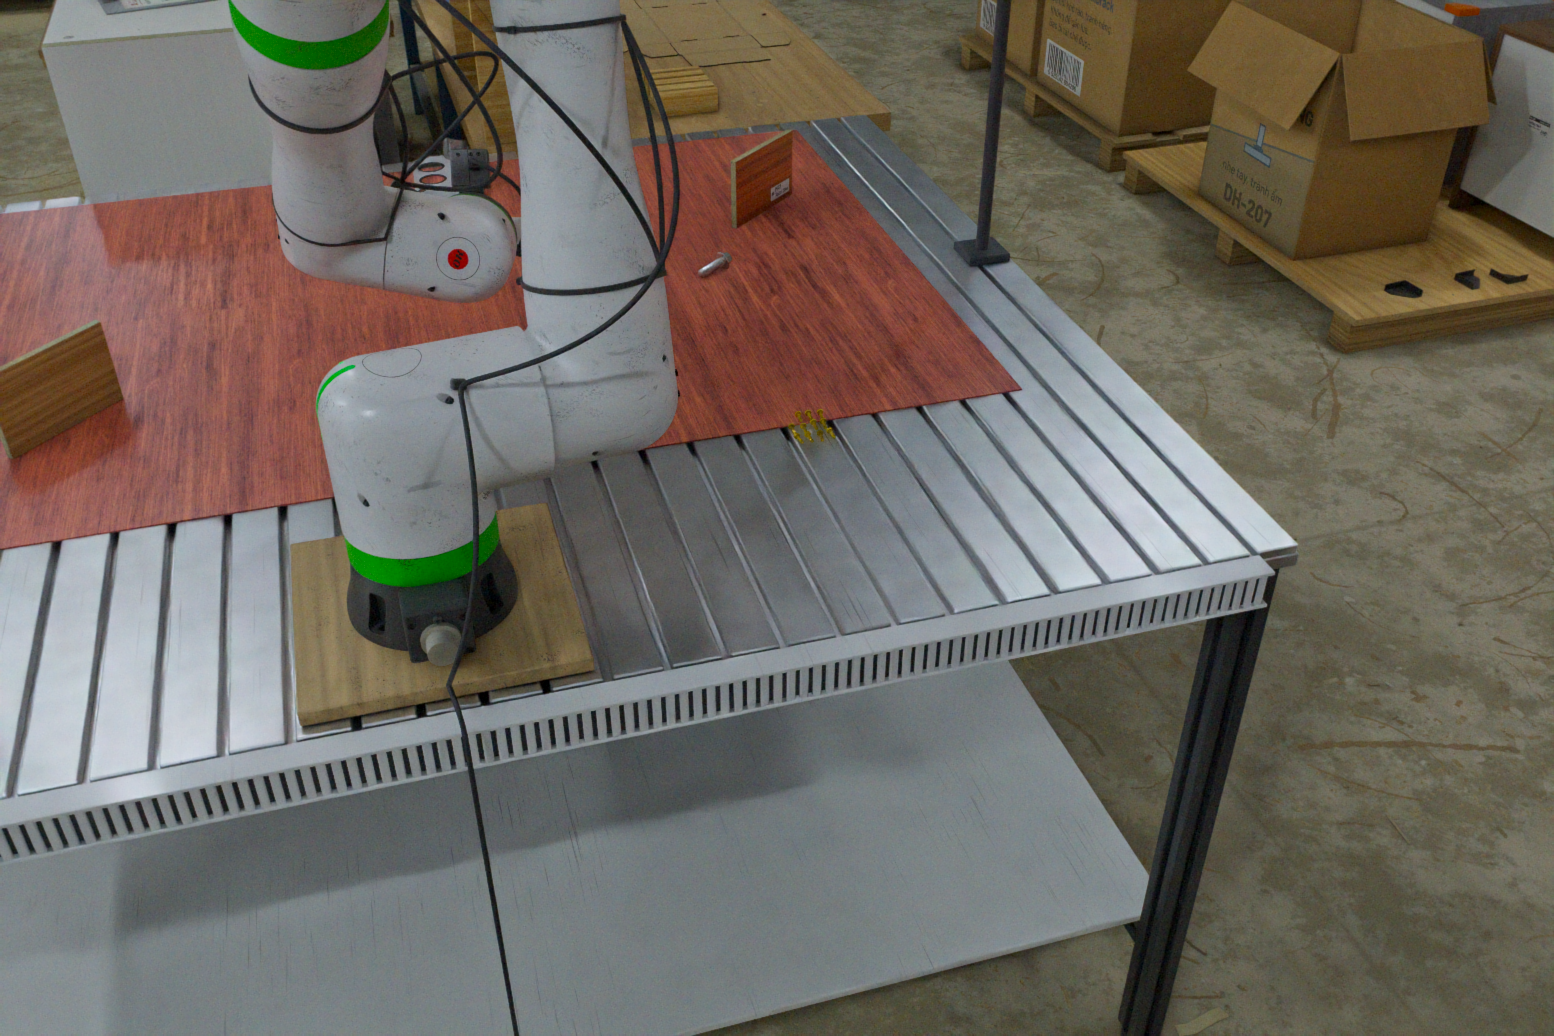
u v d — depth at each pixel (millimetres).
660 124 2604
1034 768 2042
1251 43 3667
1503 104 3766
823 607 1380
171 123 2375
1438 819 2278
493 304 1868
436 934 1803
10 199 4285
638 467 1557
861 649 1316
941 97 5039
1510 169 3785
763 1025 1967
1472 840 2242
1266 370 3457
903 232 2060
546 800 1990
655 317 1237
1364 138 3440
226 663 1311
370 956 1776
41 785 1170
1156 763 2378
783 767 2043
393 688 1241
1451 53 3487
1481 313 3593
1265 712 2479
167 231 2052
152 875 1880
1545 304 3644
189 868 1889
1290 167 3659
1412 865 2201
